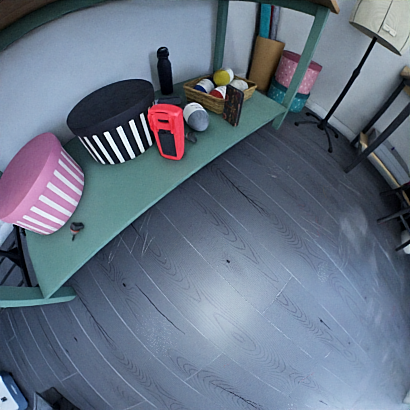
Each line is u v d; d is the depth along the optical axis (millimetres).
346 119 792
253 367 337
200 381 317
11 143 319
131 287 457
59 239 348
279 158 709
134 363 335
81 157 479
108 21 272
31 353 244
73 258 329
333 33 392
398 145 504
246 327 408
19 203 207
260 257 511
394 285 392
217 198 604
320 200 615
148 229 546
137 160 466
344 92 521
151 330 398
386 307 349
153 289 459
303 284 462
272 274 484
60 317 370
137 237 532
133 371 319
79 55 317
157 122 336
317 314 406
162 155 458
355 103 647
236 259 508
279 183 644
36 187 236
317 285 456
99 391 248
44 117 389
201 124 469
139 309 427
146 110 380
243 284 472
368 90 496
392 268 439
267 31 614
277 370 322
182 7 367
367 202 623
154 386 297
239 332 401
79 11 165
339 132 902
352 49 382
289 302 438
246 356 359
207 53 705
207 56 726
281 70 737
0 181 235
